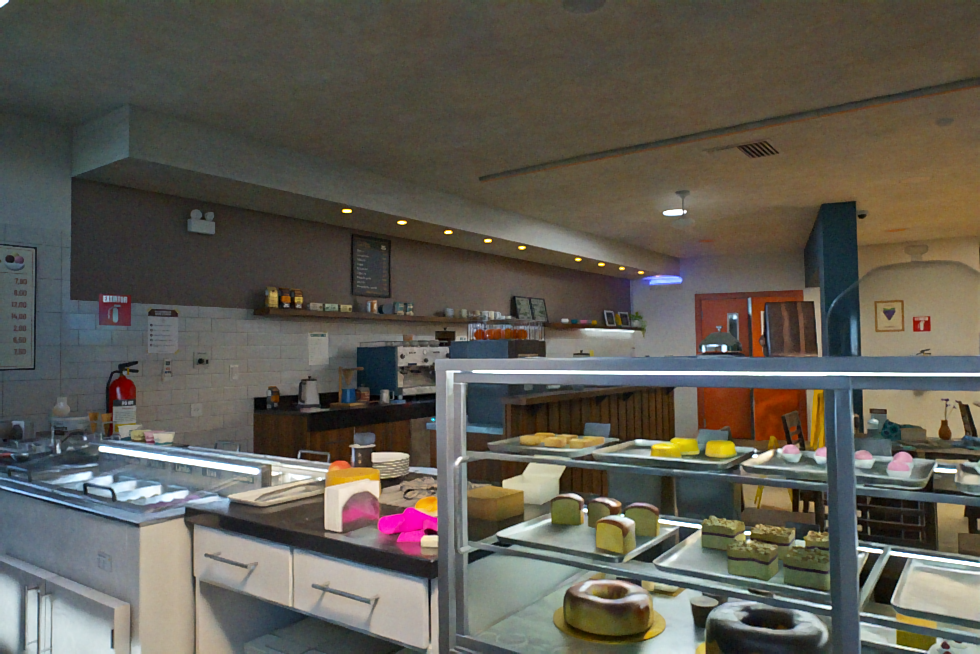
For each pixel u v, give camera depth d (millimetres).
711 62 3415
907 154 5089
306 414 4887
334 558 1609
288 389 5518
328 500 1678
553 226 7596
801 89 3786
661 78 3608
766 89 3780
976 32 3125
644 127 4397
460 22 2968
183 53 3235
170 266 4756
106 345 4394
